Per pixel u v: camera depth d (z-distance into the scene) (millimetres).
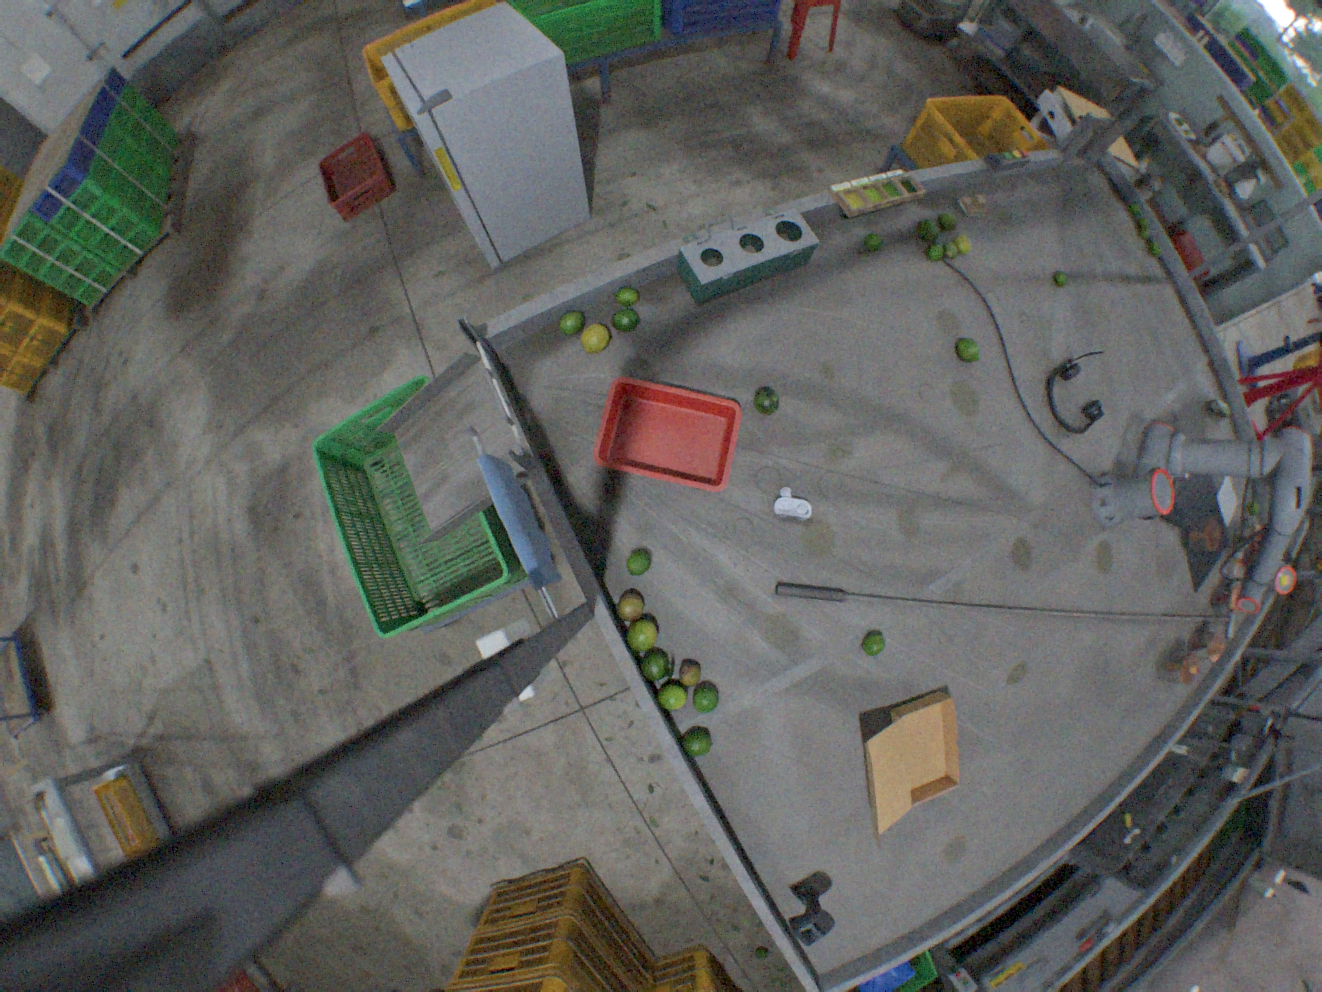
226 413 1795
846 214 1044
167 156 1826
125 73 1585
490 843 1591
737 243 996
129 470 1765
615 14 1471
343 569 1716
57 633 1640
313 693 1654
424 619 1198
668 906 1559
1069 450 1051
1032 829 926
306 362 1818
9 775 1429
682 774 900
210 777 1585
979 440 1052
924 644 996
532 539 743
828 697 984
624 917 1525
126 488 1753
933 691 983
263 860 92
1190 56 841
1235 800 813
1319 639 902
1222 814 838
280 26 2237
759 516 1030
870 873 927
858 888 922
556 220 1771
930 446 1049
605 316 1082
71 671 1614
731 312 1084
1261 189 920
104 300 1910
